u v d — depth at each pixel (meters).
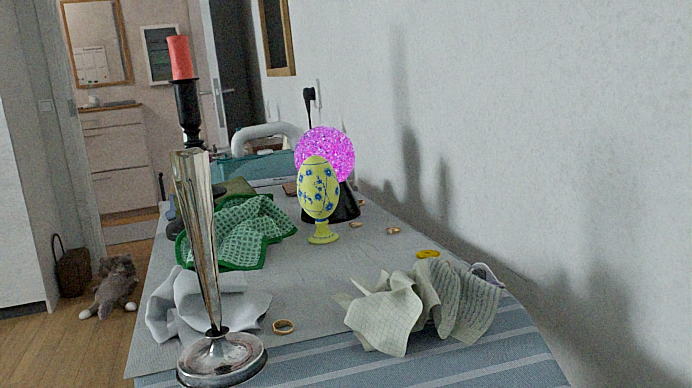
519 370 0.440
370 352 0.490
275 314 0.583
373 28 1.032
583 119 0.509
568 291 0.570
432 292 0.466
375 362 0.473
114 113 4.729
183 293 0.552
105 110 4.950
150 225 4.568
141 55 4.948
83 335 2.662
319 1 1.398
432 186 0.874
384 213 0.921
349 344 0.508
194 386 0.460
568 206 0.549
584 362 0.562
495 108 0.655
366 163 1.210
